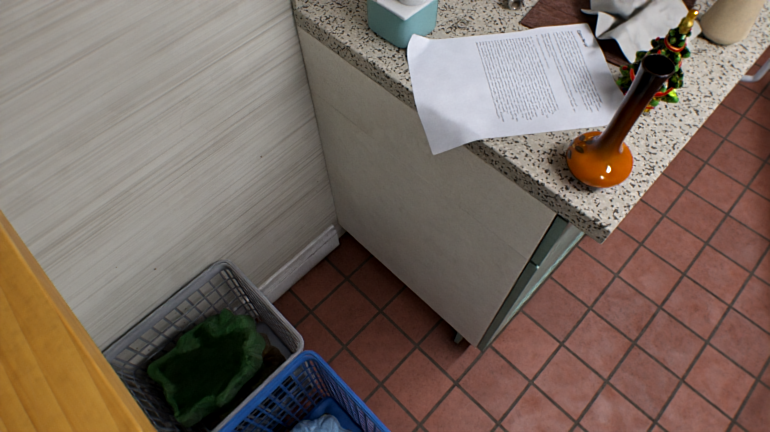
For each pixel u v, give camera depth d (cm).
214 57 78.5
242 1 75.8
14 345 21.7
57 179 71.3
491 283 97.7
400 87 75.1
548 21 80.5
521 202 71.4
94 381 20.9
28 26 56.3
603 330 145.0
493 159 69.5
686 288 151.4
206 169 93.5
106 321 99.7
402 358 141.5
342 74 86.2
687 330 144.8
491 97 72.6
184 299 110.3
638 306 148.6
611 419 132.8
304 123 107.5
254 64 85.8
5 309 22.5
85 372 21.1
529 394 136.2
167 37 70.2
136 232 90.1
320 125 109.8
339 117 99.3
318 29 82.0
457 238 95.6
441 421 132.9
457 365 140.4
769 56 201.6
